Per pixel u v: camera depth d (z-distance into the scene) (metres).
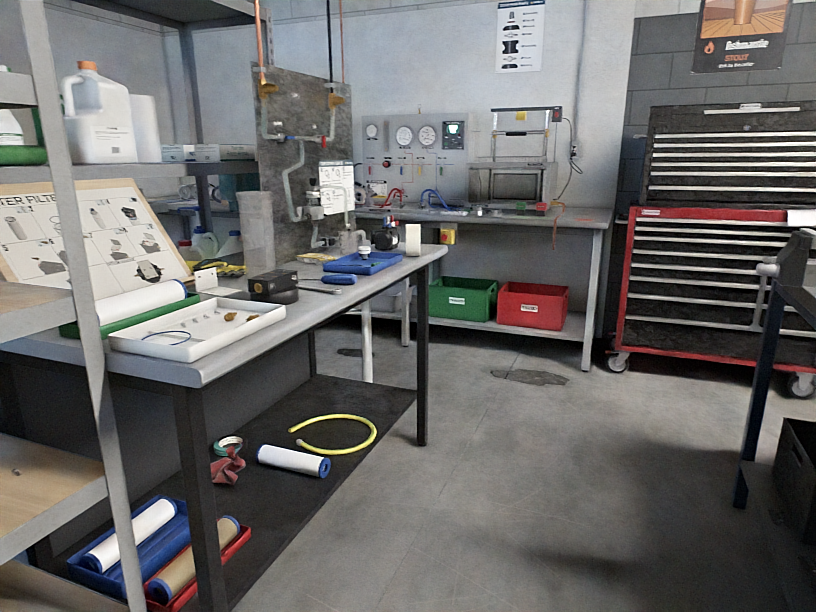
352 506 1.984
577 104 3.420
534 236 3.760
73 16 3.783
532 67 3.485
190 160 2.108
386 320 4.187
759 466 1.876
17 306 0.880
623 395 2.881
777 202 2.817
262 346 1.086
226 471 1.703
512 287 3.631
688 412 2.691
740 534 1.835
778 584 1.624
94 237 1.339
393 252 2.018
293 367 2.381
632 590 1.602
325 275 1.532
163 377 0.969
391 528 1.867
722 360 2.899
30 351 1.098
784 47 2.984
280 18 4.060
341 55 3.900
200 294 1.425
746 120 2.674
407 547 1.777
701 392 2.914
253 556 1.396
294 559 1.727
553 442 2.416
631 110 3.342
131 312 1.156
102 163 1.573
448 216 3.187
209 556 1.106
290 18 4.030
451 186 3.730
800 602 1.313
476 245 3.935
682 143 2.807
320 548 1.775
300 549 1.771
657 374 3.151
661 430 2.518
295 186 1.829
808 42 2.943
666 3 3.136
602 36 3.296
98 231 1.356
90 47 3.919
